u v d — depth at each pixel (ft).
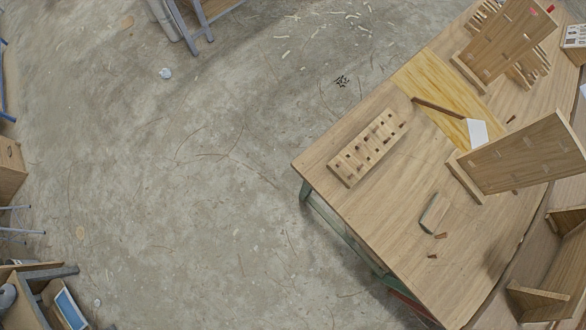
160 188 4.817
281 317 4.289
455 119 2.364
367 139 2.167
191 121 5.117
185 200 4.764
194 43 5.581
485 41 1.989
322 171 2.254
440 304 1.972
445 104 2.401
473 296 1.971
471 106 2.403
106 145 5.035
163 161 4.937
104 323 4.164
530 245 2.053
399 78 2.462
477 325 1.898
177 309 4.301
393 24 5.701
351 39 5.562
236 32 5.627
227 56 5.465
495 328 1.872
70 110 5.278
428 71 2.490
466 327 1.963
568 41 2.622
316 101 5.188
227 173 4.874
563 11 3.089
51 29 6.130
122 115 5.189
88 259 4.473
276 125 5.076
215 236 4.619
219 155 4.952
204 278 4.446
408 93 2.423
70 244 4.534
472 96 2.432
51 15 6.352
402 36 5.619
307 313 4.303
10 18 6.780
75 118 5.218
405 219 2.155
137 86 5.349
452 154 2.225
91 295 4.295
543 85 2.523
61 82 5.508
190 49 5.263
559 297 1.248
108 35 5.804
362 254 4.000
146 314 4.256
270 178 4.848
